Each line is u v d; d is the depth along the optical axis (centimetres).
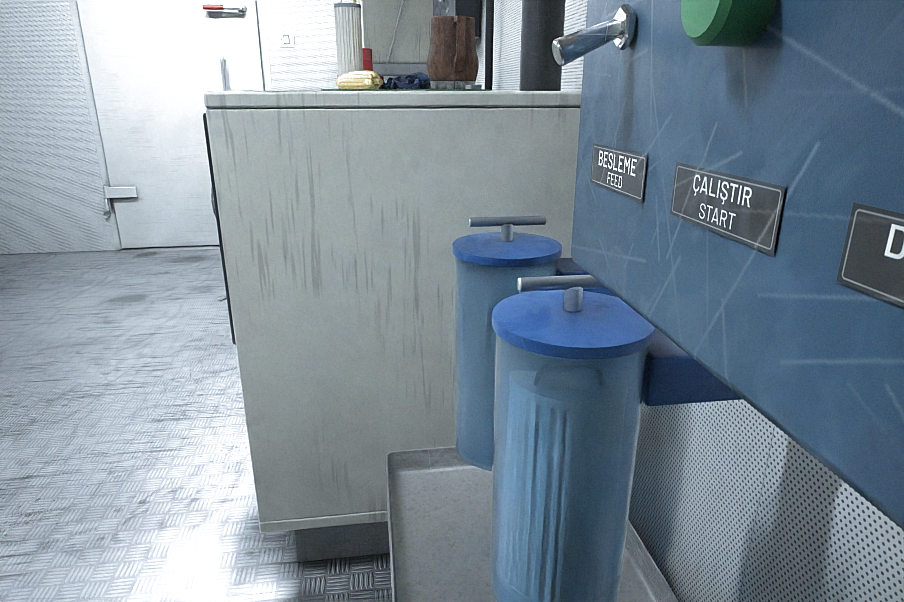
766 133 13.9
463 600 66.4
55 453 150.6
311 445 102.2
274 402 98.6
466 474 88.4
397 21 259.4
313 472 104.0
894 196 10.6
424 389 101.8
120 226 338.6
